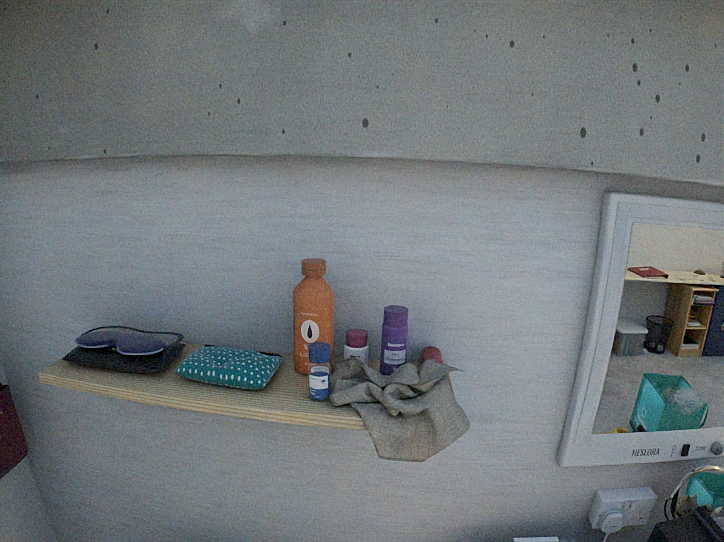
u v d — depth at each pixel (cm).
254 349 87.9
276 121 71.0
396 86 68.0
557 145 67.5
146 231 84.8
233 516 99.0
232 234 83.2
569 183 75.2
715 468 75.0
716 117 63.1
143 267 86.5
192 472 97.0
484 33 64.8
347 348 77.2
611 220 72.5
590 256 77.6
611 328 76.7
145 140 73.6
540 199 76.4
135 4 68.4
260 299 85.4
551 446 86.8
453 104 67.8
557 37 63.7
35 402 98.4
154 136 73.3
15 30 71.1
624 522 85.2
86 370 73.7
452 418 64.0
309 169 79.2
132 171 82.4
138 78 71.3
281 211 81.3
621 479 87.3
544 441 86.7
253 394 71.0
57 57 71.6
